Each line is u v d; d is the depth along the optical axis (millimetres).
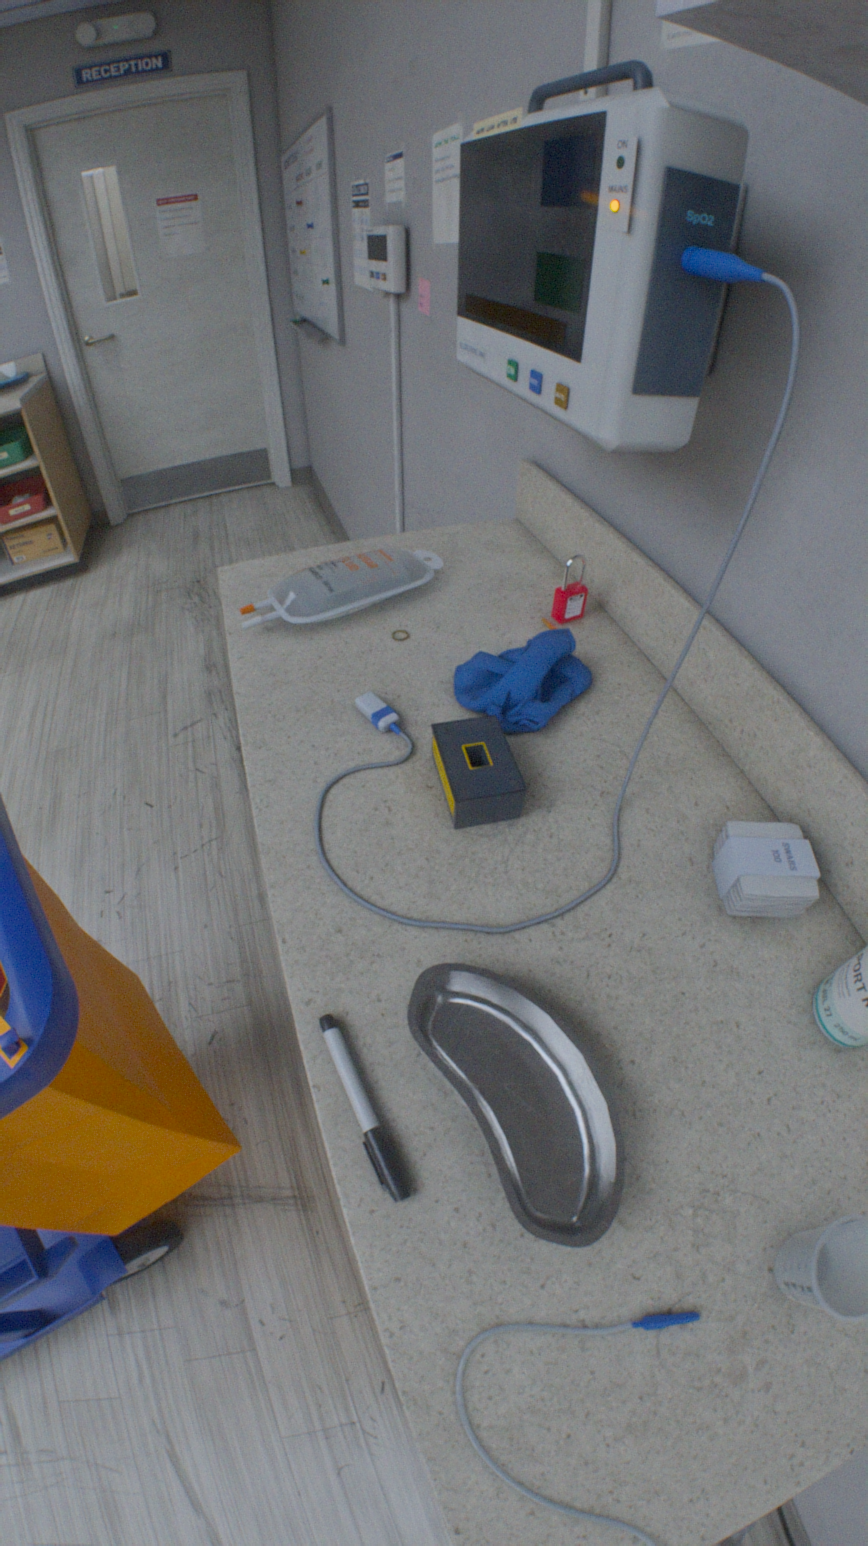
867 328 293
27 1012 346
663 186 238
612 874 482
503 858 498
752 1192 321
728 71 264
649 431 371
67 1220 631
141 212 1893
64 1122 482
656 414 361
